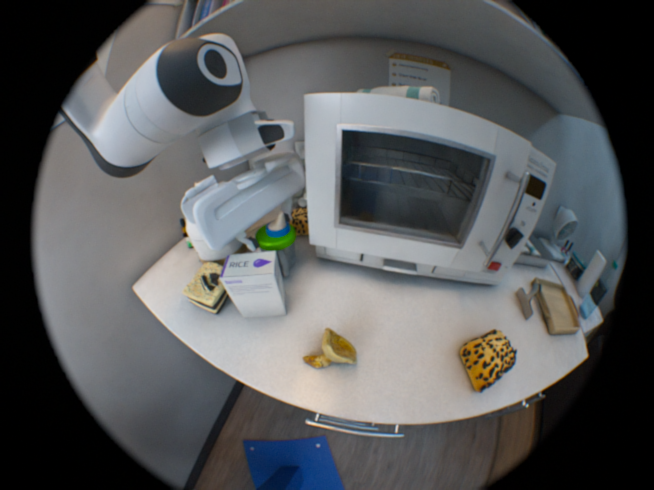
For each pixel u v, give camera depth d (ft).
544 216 1.218
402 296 0.916
